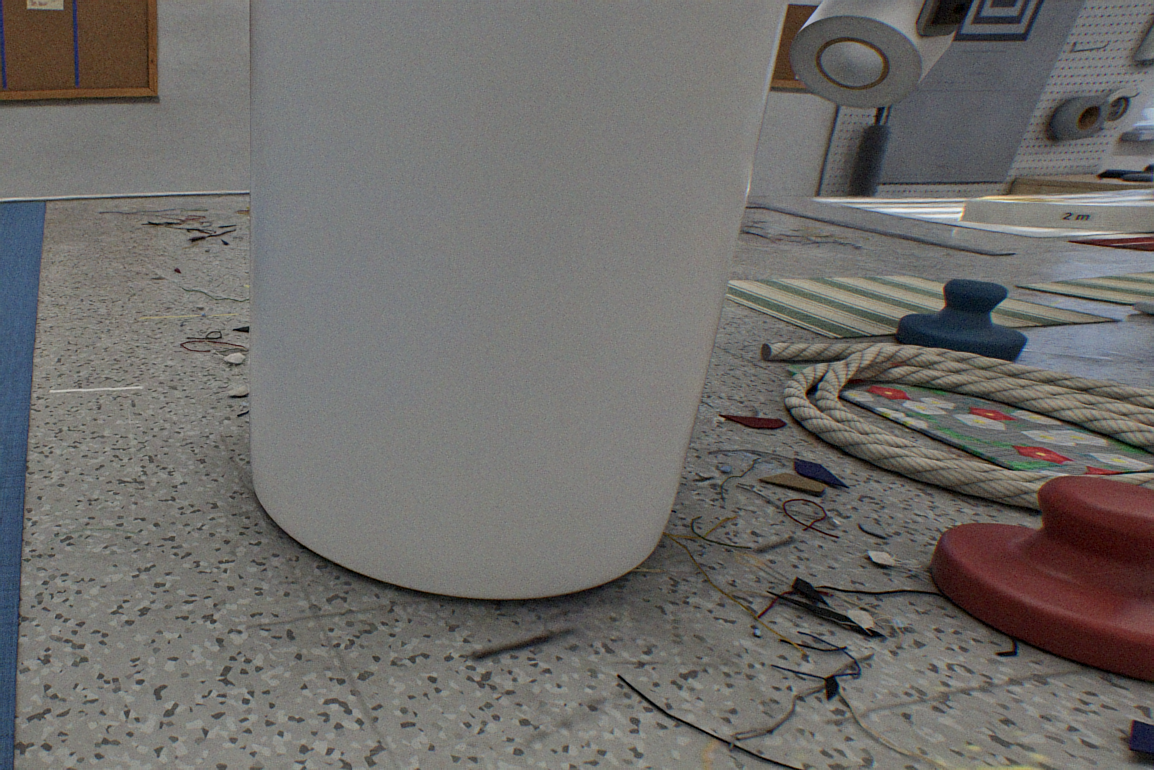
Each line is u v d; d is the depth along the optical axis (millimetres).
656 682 244
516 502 266
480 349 249
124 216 1022
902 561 297
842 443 393
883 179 2575
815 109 2468
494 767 215
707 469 380
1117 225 1041
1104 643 241
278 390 308
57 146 2118
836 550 311
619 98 216
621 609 280
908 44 466
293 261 282
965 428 416
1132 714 229
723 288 266
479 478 265
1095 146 2694
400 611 283
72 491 365
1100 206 1042
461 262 241
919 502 346
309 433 296
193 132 2168
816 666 247
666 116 219
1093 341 576
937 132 2544
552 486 263
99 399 464
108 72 2061
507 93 219
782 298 683
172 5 2036
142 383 488
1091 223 1052
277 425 313
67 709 238
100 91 2069
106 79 2067
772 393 474
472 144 228
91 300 658
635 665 252
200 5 2048
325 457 293
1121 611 244
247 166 2227
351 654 262
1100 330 603
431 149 233
